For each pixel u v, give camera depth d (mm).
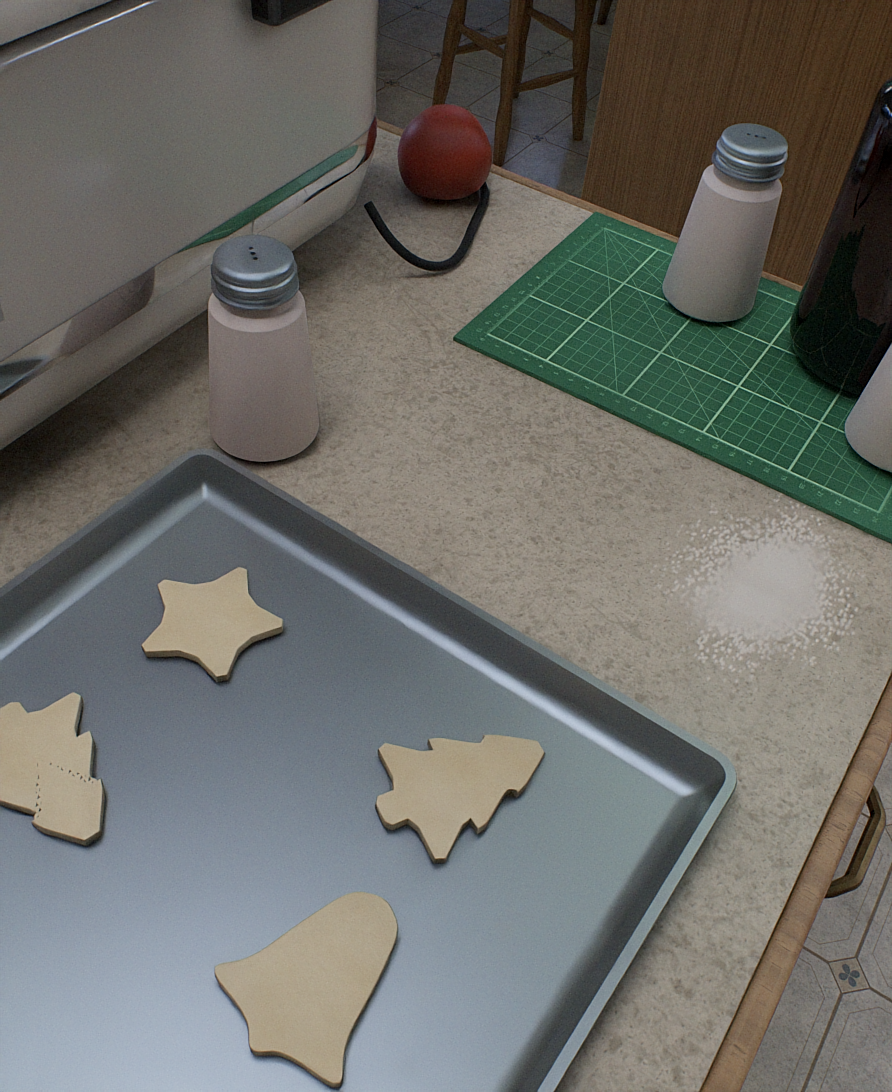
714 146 1847
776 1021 1280
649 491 557
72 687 452
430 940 390
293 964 374
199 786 425
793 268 1900
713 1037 375
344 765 436
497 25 3154
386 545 520
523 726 454
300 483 544
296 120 557
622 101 1893
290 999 366
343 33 557
